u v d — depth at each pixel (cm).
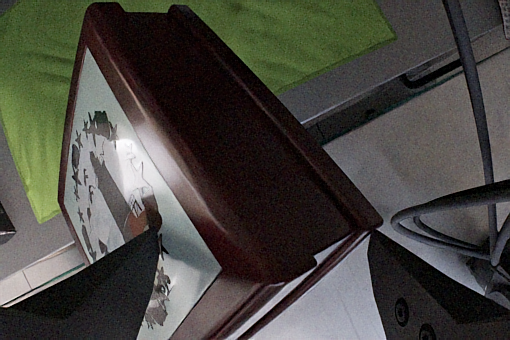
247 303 9.9
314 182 12.9
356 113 120.3
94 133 15.4
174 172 11.1
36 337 6.0
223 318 10.9
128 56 12.9
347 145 37.9
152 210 12.6
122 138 13.4
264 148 13.0
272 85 35.6
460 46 16.9
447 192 37.4
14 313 5.9
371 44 35.2
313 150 13.5
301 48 35.5
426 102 37.5
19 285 126.1
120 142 13.6
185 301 12.4
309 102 35.6
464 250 30.2
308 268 9.7
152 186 12.4
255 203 10.5
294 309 38.2
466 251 30.2
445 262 37.4
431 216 37.5
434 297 7.8
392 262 10.1
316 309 38.1
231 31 35.8
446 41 34.9
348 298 37.9
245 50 35.7
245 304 10.0
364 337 37.9
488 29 34.6
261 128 13.7
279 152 13.2
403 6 35.1
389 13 35.1
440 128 37.4
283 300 15.4
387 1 35.1
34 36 36.7
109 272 9.3
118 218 15.1
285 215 11.2
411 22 35.0
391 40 35.1
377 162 37.7
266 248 9.6
